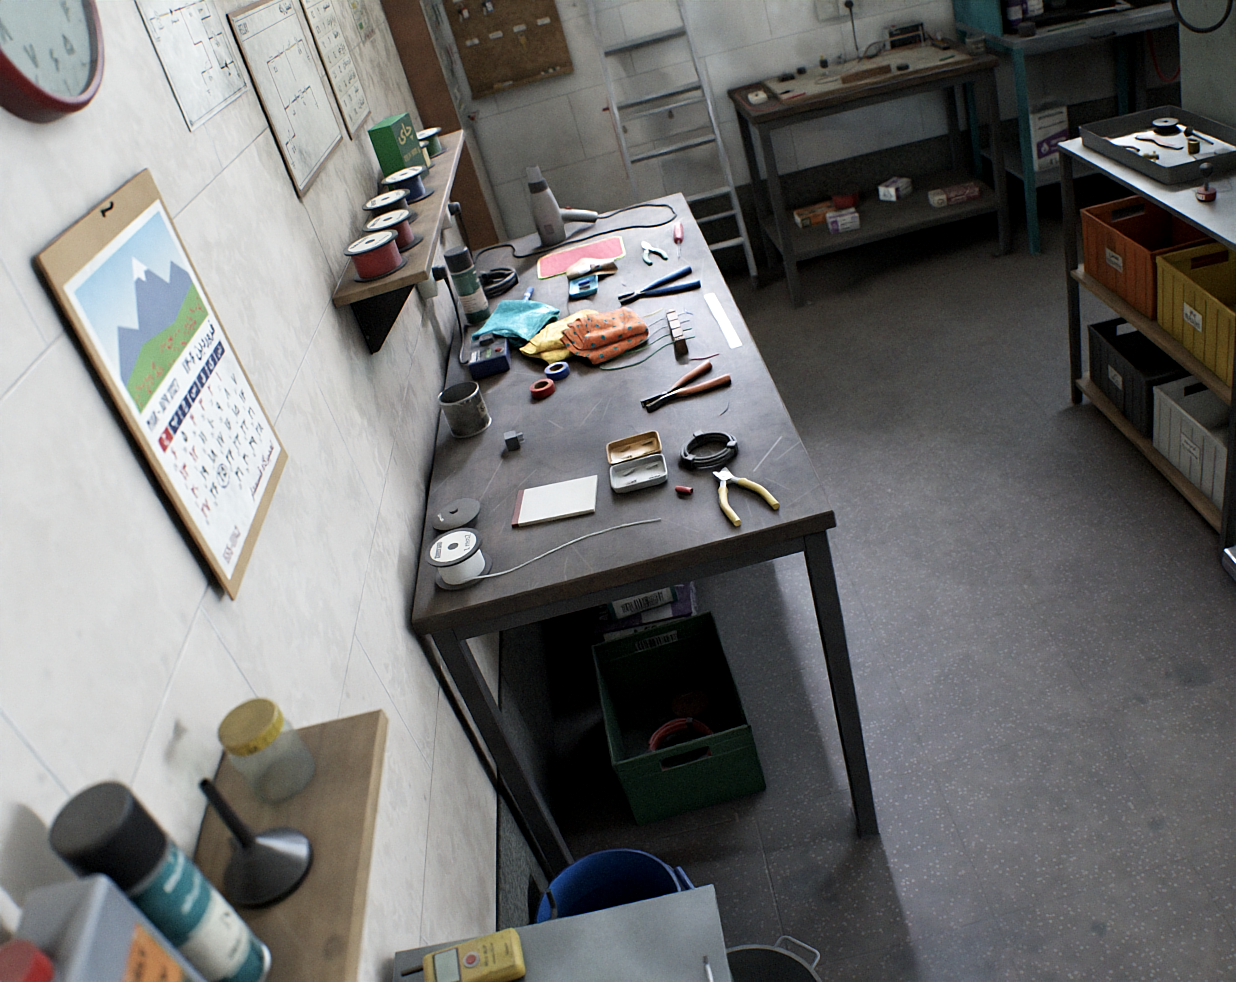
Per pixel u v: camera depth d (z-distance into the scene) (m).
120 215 0.985
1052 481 2.866
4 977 0.488
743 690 2.507
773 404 1.907
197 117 1.273
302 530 1.312
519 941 1.135
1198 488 2.526
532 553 1.700
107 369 0.893
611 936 1.125
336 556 1.410
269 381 1.329
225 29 1.453
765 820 2.163
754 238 4.618
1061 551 2.617
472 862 1.616
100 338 0.893
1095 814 1.948
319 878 0.786
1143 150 2.534
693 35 4.122
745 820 2.177
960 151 4.418
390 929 1.211
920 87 3.774
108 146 1.015
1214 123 2.473
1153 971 1.645
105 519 0.855
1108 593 2.445
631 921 1.136
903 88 3.771
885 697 2.368
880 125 4.396
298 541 1.288
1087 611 2.415
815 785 2.207
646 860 1.873
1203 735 2.023
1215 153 2.367
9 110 0.831
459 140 2.504
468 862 1.596
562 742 2.511
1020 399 3.255
